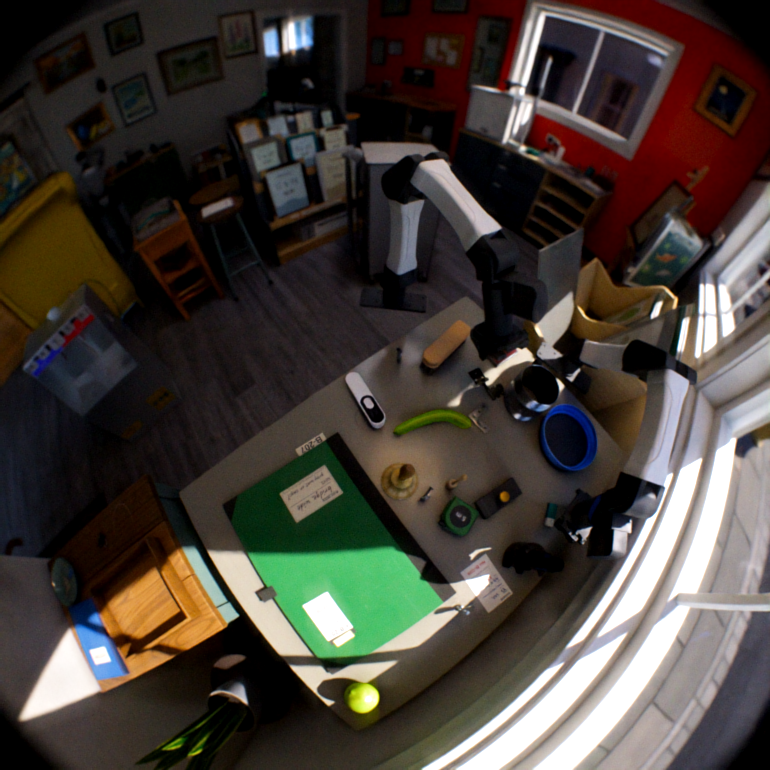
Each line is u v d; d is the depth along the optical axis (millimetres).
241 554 499
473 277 2006
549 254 724
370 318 1756
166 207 1165
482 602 483
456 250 2152
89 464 1179
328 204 1792
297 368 1569
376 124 2750
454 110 2194
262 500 547
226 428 1384
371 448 625
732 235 706
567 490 597
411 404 678
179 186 2130
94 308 792
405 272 668
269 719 447
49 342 639
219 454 1319
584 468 623
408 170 405
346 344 1658
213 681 481
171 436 1332
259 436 619
